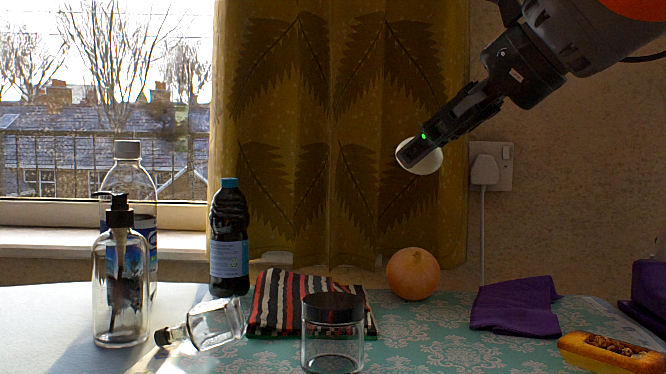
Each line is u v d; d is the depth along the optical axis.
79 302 0.773
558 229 1.030
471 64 1.010
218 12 0.937
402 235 1.021
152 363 0.573
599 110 1.006
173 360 0.579
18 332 0.657
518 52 0.519
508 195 1.029
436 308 0.765
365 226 0.942
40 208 1.223
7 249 1.044
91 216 1.218
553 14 0.490
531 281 0.790
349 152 0.956
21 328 0.670
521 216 1.031
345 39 0.919
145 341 0.636
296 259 0.941
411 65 0.980
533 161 1.021
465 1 0.929
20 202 1.224
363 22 0.928
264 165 1.008
